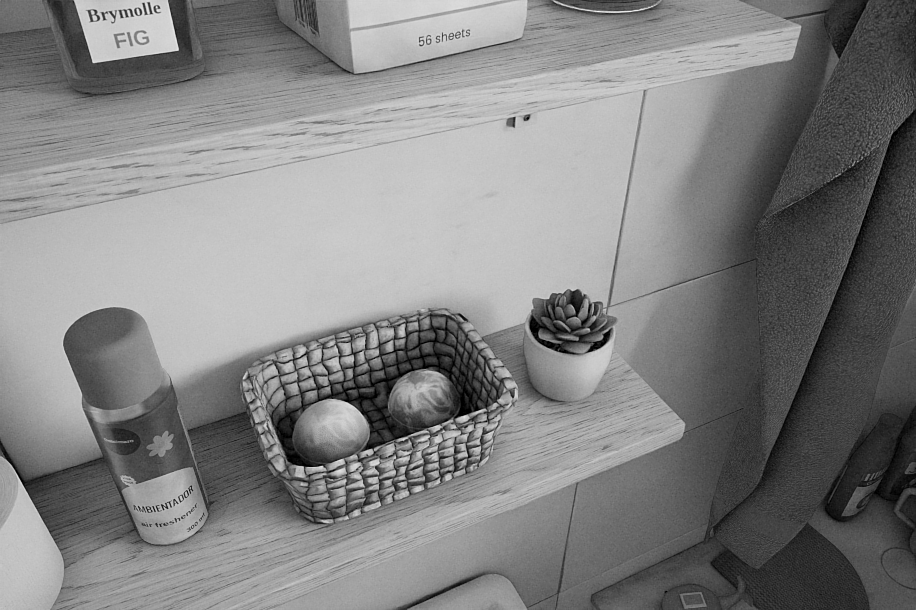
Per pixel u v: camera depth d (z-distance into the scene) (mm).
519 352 762
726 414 1128
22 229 514
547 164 690
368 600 982
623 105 690
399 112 373
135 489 538
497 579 1042
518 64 409
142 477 531
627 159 732
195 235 574
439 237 683
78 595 552
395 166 618
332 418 603
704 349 995
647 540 1261
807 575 1303
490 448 640
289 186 586
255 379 619
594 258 793
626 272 830
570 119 672
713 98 736
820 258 787
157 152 332
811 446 938
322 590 922
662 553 1321
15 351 563
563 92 411
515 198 696
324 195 604
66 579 562
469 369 669
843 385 875
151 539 578
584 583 1248
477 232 699
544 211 722
